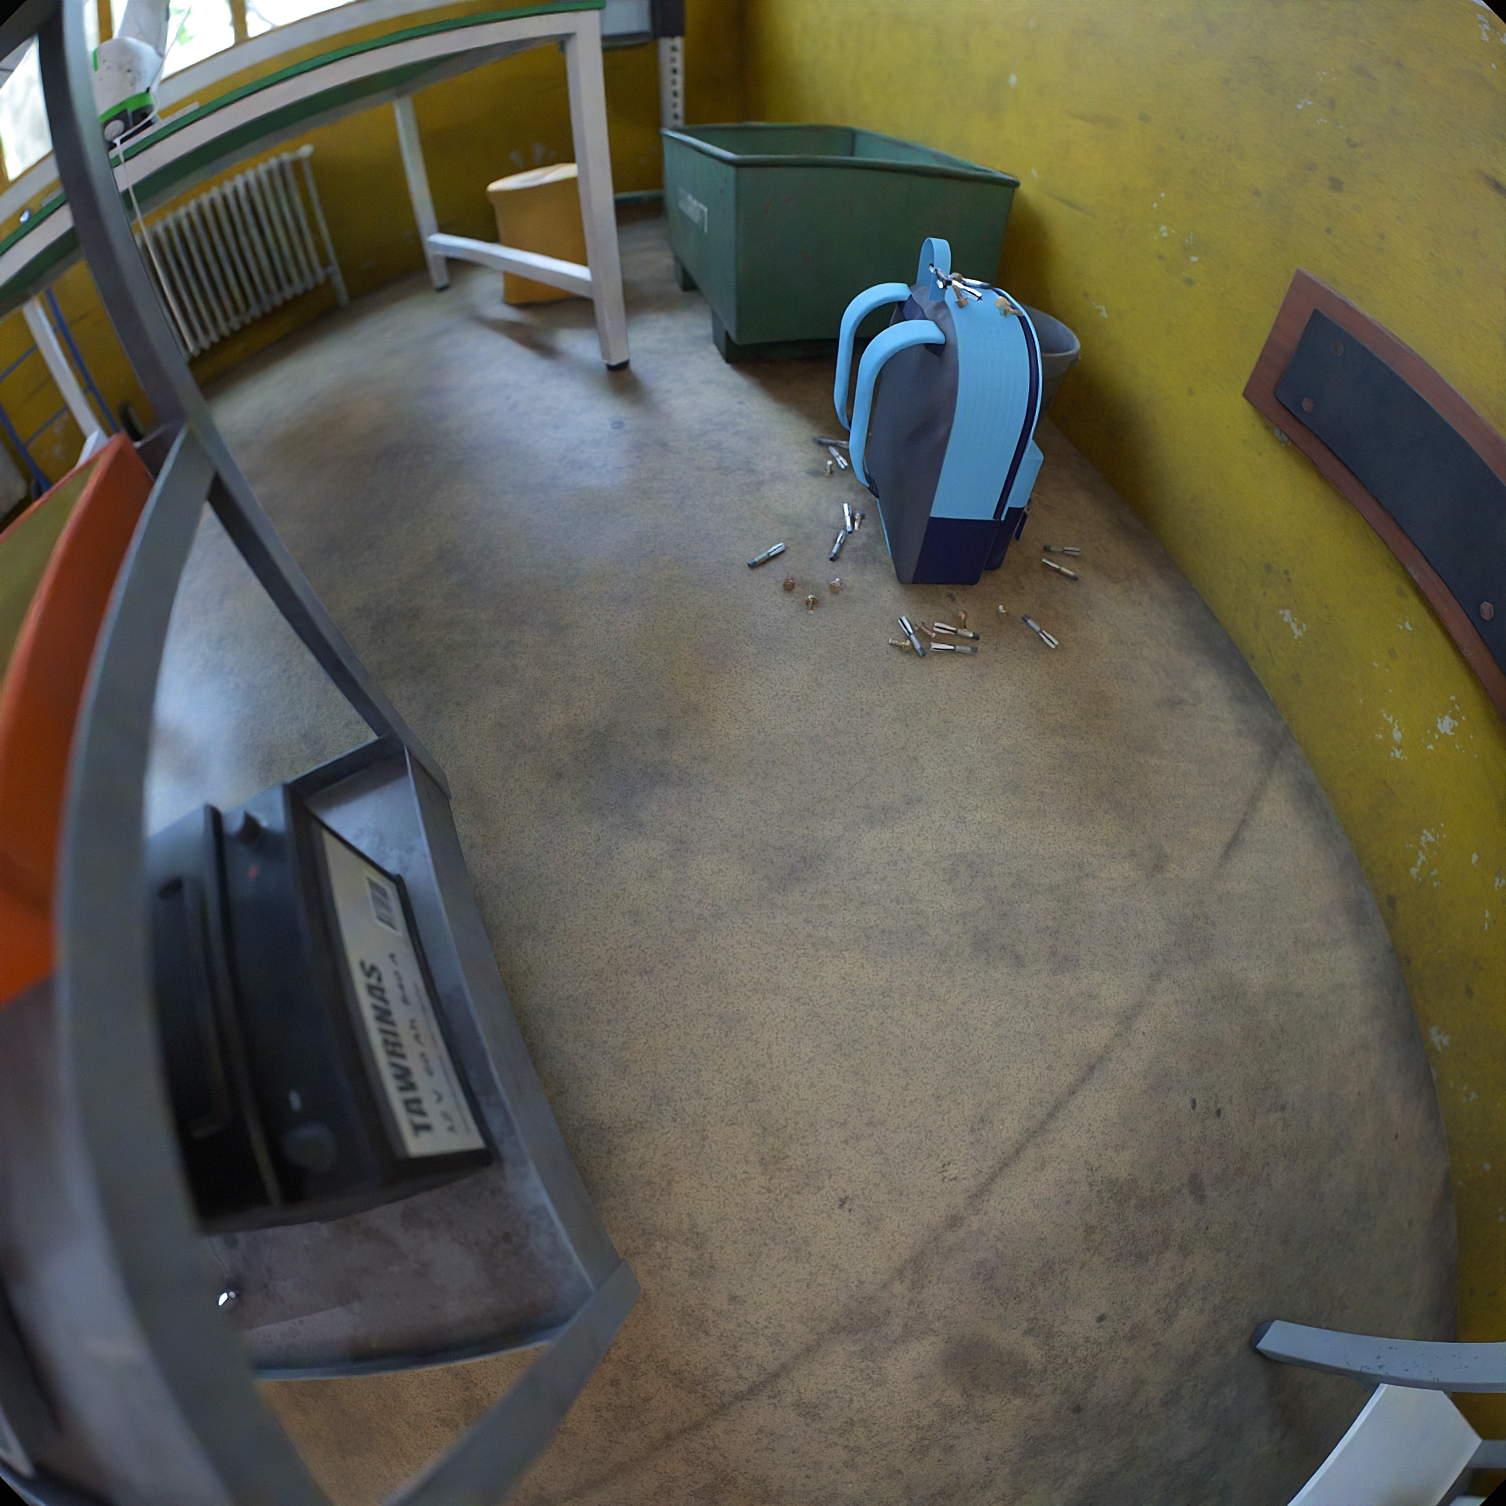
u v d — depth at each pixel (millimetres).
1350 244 379
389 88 967
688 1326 442
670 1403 393
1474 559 371
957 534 813
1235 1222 452
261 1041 241
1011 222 1027
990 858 695
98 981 94
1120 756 765
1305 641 728
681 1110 558
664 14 1156
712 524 972
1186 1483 254
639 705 795
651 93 1853
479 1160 332
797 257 995
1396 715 579
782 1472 347
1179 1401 336
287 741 763
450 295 1676
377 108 1237
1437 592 446
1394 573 535
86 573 152
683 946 644
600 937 646
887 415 814
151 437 213
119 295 144
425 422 1185
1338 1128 485
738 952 642
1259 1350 338
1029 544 971
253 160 1069
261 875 287
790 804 728
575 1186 391
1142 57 469
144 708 152
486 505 1010
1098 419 1050
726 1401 397
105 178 85
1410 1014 543
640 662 830
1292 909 646
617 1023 601
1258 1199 461
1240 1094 533
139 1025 103
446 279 1693
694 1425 380
